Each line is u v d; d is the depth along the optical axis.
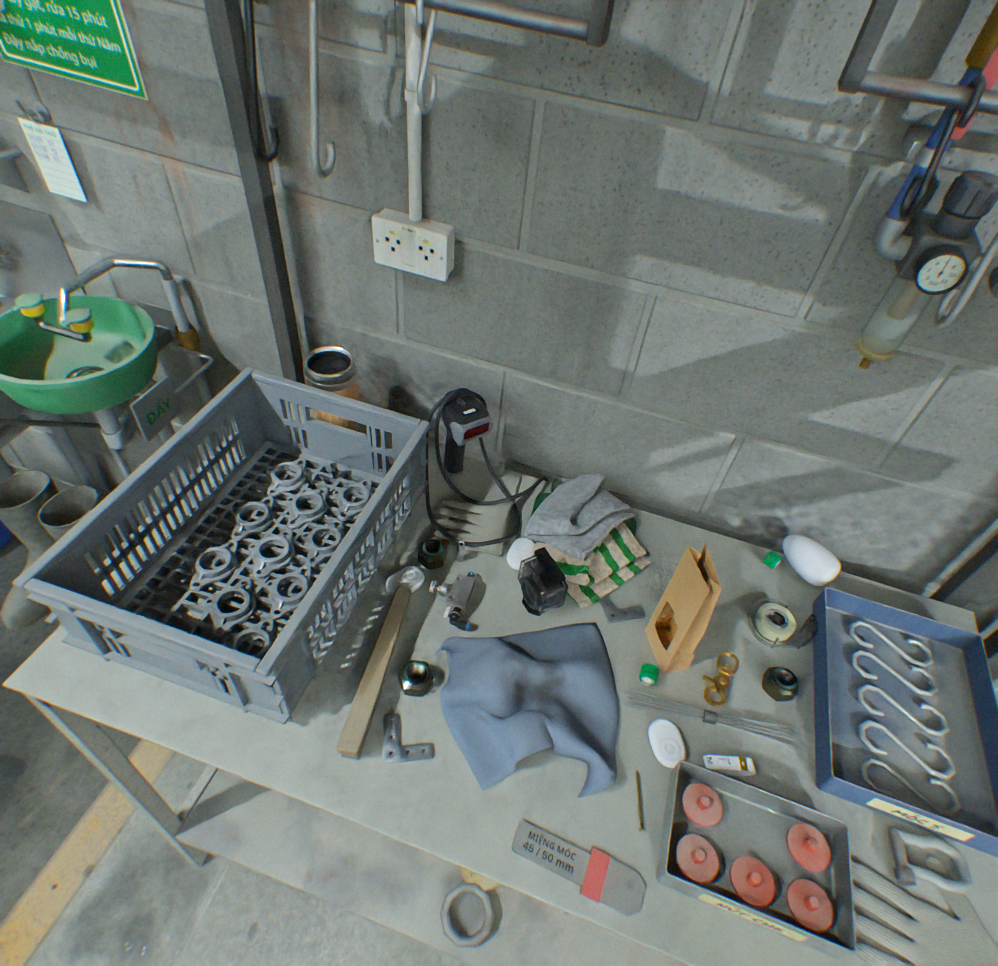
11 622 1.751
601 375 1.039
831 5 0.662
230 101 0.865
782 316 0.888
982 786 0.852
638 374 1.016
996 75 0.587
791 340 0.902
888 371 0.890
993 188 0.657
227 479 1.050
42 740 1.592
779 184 0.780
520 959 1.202
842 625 1.000
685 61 0.729
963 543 1.044
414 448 0.950
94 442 1.679
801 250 0.821
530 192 0.882
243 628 0.895
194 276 1.183
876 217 0.773
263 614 0.900
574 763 0.817
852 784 0.791
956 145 0.706
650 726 0.849
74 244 1.226
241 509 1.001
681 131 0.776
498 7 0.642
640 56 0.739
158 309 1.259
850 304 0.847
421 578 0.968
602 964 1.210
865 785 0.836
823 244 0.809
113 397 1.079
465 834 0.751
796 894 0.726
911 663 0.961
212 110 0.948
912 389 0.897
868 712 0.905
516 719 0.787
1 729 1.601
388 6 0.789
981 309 0.806
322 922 1.395
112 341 1.212
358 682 0.862
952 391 0.884
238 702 0.799
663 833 0.763
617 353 1.002
